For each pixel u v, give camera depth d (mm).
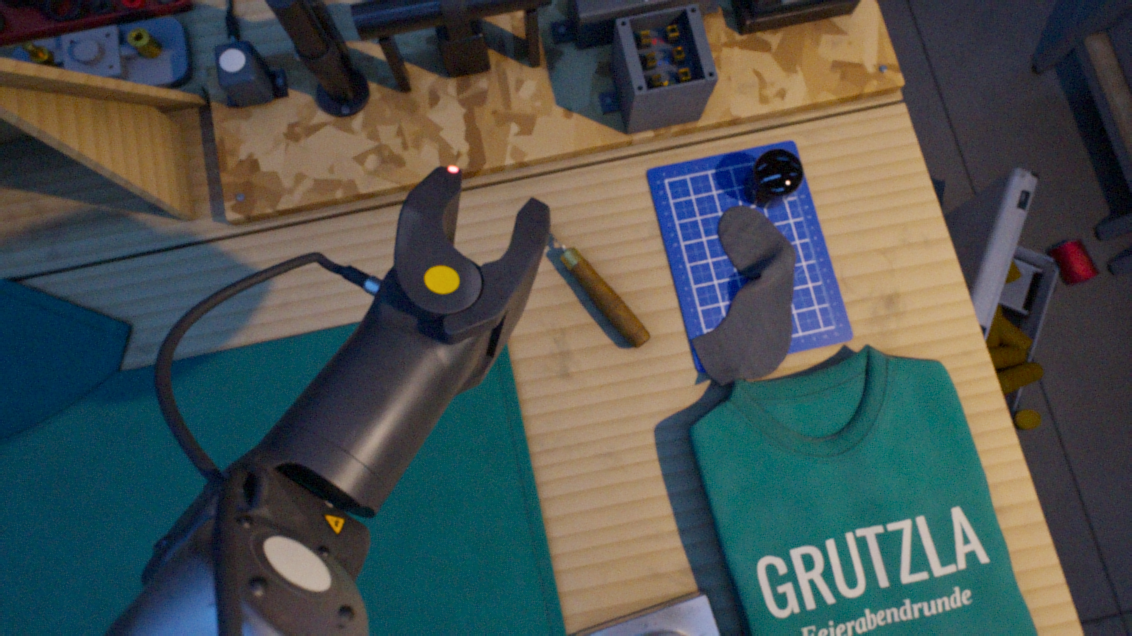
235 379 610
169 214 643
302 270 634
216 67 600
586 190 650
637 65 569
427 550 583
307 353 614
